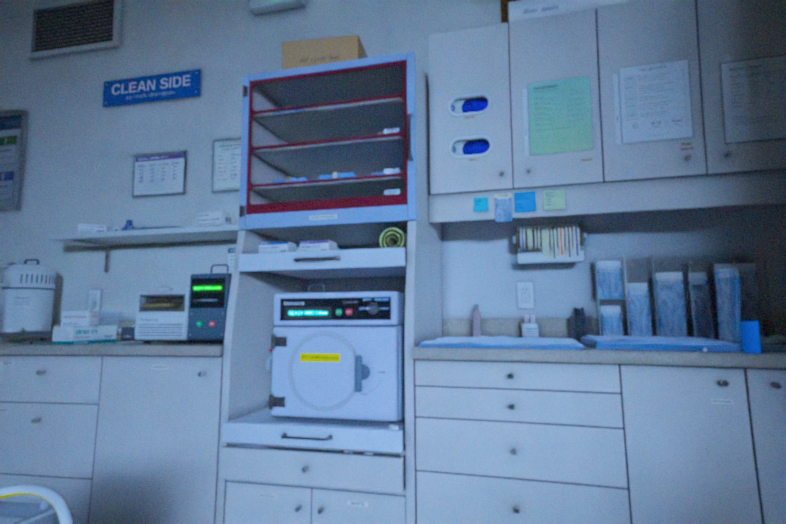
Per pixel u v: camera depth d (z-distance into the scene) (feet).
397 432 5.113
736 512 4.411
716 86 5.718
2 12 10.289
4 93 10.031
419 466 5.132
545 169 6.087
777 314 6.257
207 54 8.929
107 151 9.239
